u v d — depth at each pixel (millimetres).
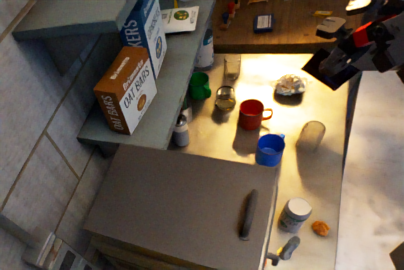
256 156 933
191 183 521
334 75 837
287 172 895
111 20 377
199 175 522
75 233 809
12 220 581
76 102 687
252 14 1313
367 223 843
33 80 550
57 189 693
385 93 1017
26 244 599
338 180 823
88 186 818
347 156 958
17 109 531
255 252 423
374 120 983
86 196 819
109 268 972
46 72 576
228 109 1091
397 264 767
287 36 1167
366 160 929
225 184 495
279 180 893
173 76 693
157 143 613
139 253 559
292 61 1095
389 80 1036
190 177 527
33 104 565
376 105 1007
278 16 1244
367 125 984
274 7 1282
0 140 512
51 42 537
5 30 466
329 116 929
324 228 754
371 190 881
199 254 455
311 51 1138
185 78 675
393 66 624
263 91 1078
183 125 1002
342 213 880
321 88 991
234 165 505
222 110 1108
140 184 560
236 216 461
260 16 1261
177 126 1008
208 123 1104
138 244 503
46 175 646
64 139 676
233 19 1343
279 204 858
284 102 1020
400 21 625
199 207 493
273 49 1202
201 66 1218
